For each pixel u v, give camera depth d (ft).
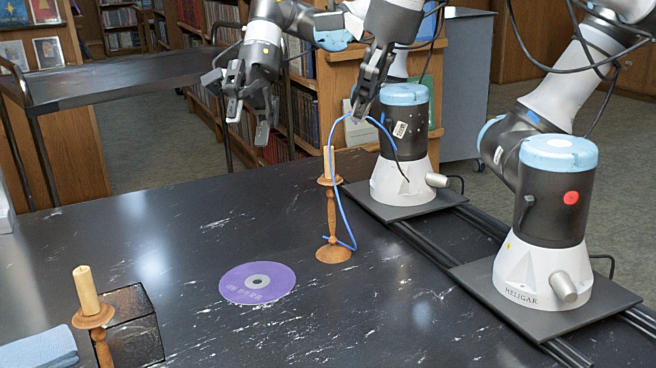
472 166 10.482
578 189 2.123
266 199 3.662
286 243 3.093
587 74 2.387
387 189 3.272
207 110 12.821
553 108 2.436
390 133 3.149
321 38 2.919
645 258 7.213
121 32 24.631
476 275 2.550
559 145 2.170
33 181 9.319
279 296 2.610
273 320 2.449
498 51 16.106
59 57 8.741
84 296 1.745
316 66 6.409
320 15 2.414
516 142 2.404
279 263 2.888
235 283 2.732
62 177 9.496
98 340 1.824
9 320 2.543
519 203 2.277
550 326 2.189
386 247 2.999
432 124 7.212
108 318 1.785
